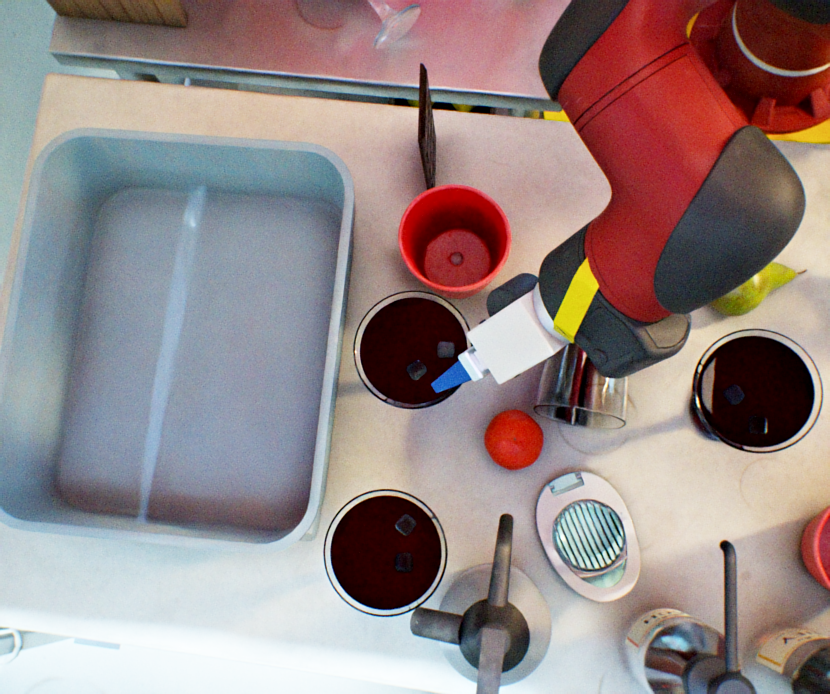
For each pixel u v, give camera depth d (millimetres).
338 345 989
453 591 813
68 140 967
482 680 692
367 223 1067
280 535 943
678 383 1008
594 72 599
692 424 1000
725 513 982
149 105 1113
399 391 898
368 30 1106
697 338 1015
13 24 1358
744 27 1129
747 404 870
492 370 774
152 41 1126
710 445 995
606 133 608
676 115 588
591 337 696
